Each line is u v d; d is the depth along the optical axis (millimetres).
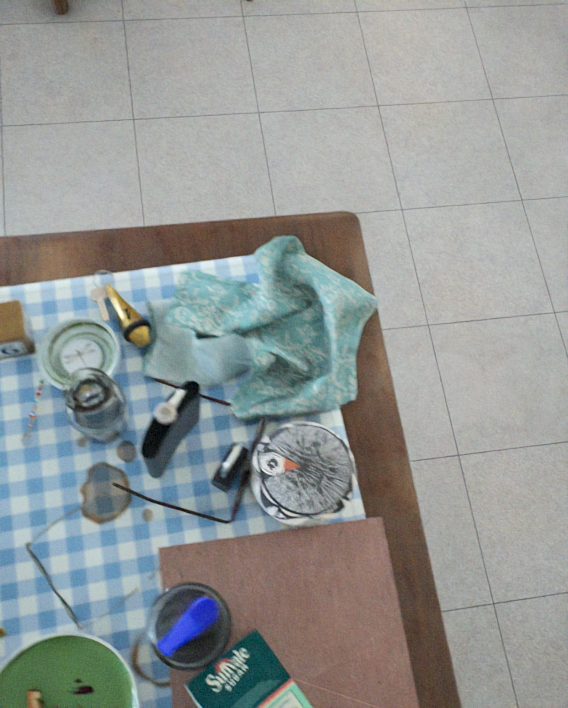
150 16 1999
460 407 1709
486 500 1640
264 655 747
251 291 924
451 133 1972
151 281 921
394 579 829
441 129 1973
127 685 754
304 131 1925
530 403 1730
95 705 747
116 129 1867
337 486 784
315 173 1885
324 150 1911
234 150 1882
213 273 934
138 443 850
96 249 928
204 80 1946
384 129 1954
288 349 906
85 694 750
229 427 868
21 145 1822
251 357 834
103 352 873
